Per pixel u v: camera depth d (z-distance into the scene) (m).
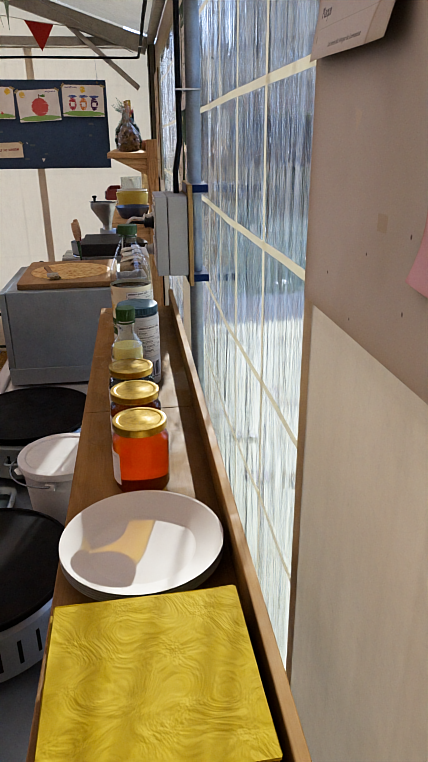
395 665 0.569
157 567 0.595
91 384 1.080
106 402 1.005
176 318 1.321
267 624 0.483
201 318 1.817
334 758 0.794
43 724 0.396
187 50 1.532
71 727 0.394
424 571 0.496
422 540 0.497
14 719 0.928
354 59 0.517
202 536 0.633
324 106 0.602
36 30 3.840
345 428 0.679
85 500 0.730
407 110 0.425
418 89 0.407
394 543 0.555
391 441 0.549
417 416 0.493
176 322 1.309
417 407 0.492
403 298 0.449
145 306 1.022
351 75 0.526
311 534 0.847
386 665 0.592
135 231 1.080
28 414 1.627
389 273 0.471
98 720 0.399
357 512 0.653
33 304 1.851
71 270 2.039
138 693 0.418
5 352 4.814
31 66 4.098
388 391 0.551
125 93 4.247
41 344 1.905
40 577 1.017
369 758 0.658
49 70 4.125
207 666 0.439
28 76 4.119
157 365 1.068
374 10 0.442
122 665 0.441
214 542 0.613
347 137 0.544
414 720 0.533
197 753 0.377
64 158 4.334
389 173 0.460
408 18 0.415
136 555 0.612
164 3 2.847
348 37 0.490
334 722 0.784
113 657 0.448
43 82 4.128
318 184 0.637
